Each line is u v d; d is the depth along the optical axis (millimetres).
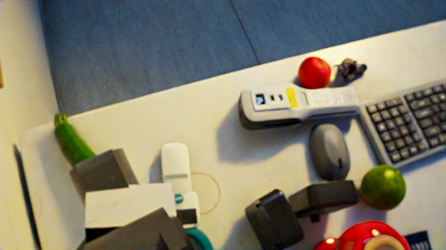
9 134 561
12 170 524
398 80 720
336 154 596
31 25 1095
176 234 253
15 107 647
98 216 294
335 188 506
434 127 664
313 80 627
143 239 254
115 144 580
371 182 568
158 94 623
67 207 532
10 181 499
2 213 429
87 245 261
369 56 729
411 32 777
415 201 627
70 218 527
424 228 611
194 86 639
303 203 520
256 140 621
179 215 532
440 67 755
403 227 605
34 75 940
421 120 667
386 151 634
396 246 435
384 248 434
